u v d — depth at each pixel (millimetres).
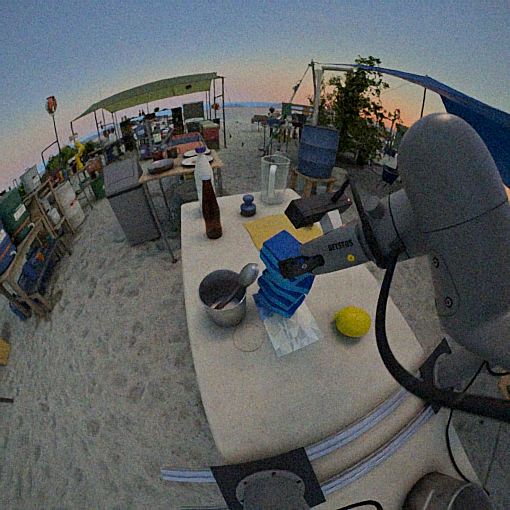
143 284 1329
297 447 209
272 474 144
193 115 6935
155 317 1136
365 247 169
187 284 488
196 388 832
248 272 334
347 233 177
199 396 800
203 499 259
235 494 104
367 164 4255
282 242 339
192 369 912
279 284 358
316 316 426
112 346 930
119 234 1790
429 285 1318
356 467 129
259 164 3368
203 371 328
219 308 402
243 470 154
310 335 390
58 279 1256
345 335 385
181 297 1268
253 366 341
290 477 133
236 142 5040
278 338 387
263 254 357
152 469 362
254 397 294
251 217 721
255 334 394
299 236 642
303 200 213
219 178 1116
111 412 588
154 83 3296
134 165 1242
